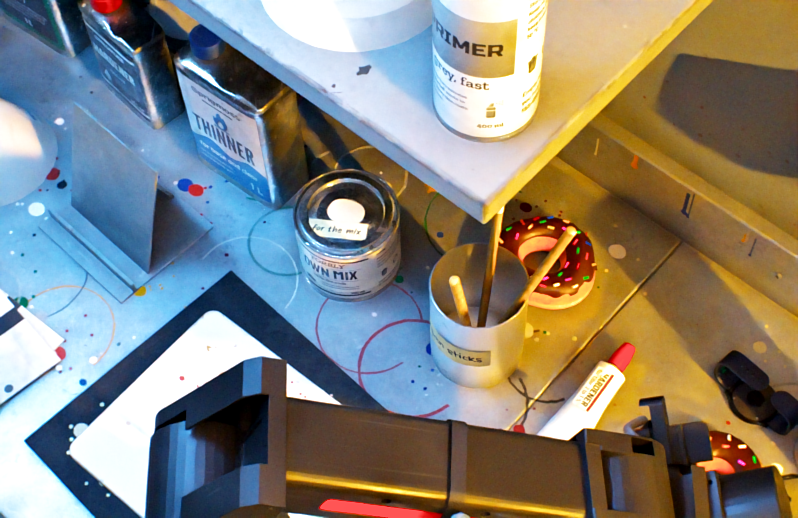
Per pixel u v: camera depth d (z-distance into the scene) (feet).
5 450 3.919
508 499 2.427
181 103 4.546
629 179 4.208
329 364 4.026
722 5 3.523
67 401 3.999
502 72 2.418
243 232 4.305
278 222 4.322
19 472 3.880
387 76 2.689
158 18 4.645
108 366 4.058
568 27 2.745
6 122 4.307
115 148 4.011
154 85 4.372
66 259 4.269
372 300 4.156
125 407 3.935
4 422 3.967
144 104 4.427
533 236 4.131
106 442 3.877
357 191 4.054
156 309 4.160
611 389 3.889
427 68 2.697
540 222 4.138
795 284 3.963
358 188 4.063
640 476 2.556
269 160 4.122
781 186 3.861
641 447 2.640
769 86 3.608
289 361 4.035
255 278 4.211
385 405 3.962
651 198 4.193
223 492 2.264
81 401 3.983
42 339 4.098
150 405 3.937
